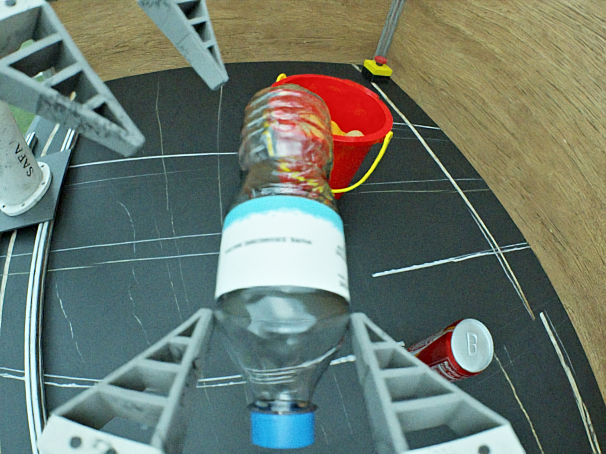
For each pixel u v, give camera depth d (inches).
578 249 16.28
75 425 2.03
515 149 20.88
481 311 16.42
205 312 4.60
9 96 2.08
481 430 2.64
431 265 17.93
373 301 15.79
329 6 27.45
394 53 32.71
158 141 20.38
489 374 13.84
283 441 3.46
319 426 11.40
